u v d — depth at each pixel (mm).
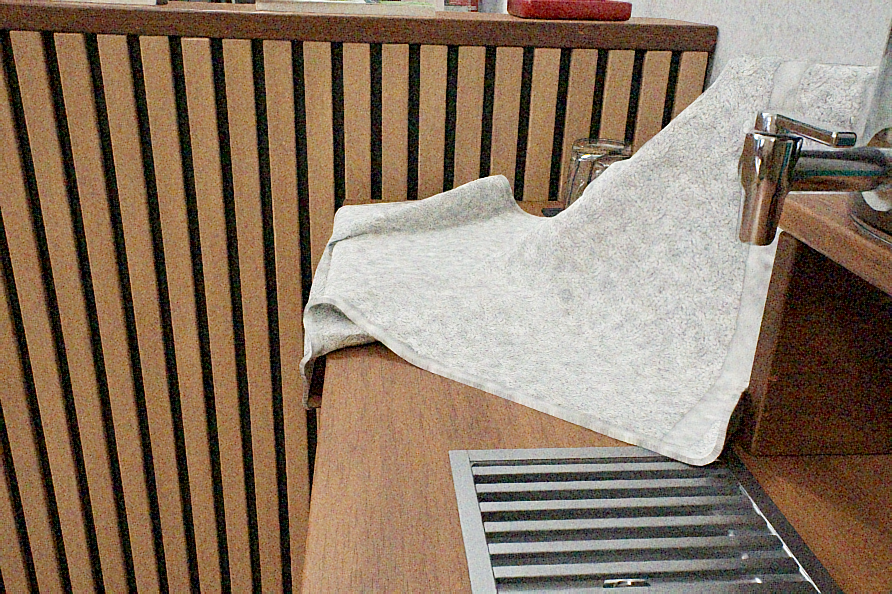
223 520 1166
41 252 987
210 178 958
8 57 898
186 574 1180
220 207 972
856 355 431
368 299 584
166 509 1133
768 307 428
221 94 934
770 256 516
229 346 1045
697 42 950
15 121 920
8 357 1022
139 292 1005
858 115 455
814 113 474
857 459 455
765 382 433
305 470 1131
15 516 1120
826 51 729
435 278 641
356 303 576
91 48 902
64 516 1121
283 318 1037
